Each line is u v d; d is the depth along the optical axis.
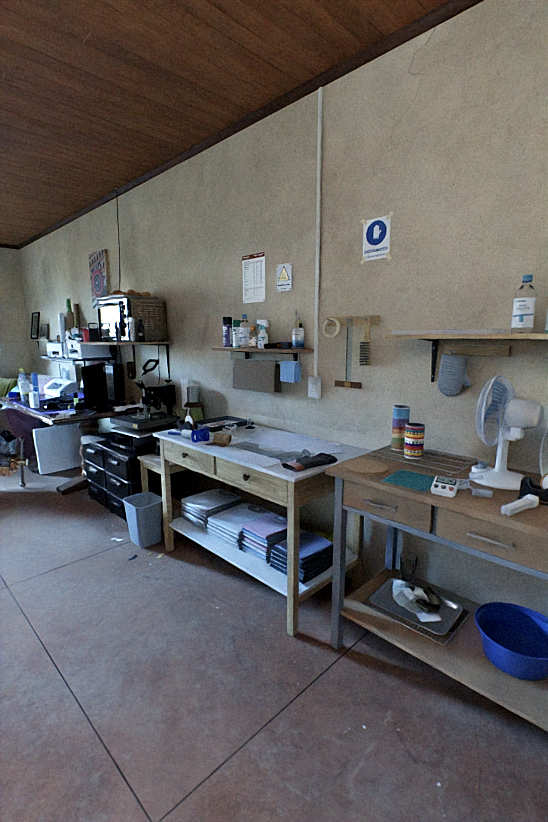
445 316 1.837
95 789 1.299
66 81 2.151
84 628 2.015
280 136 2.358
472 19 1.613
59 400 4.017
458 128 1.700
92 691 1.657
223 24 1.762
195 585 2.359
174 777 1.333
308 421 2.495
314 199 2.250
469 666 1.520
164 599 2.234
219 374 3.054
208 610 2.143
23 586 2.356
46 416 3.363
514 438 1.508
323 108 2.135
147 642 1.921
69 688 1.675
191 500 2.715
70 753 1.411
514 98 1.551
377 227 2.008
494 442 1.531
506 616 1.659
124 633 1.980
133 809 1.243
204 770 1.354
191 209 3.030
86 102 2.345
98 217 4.105
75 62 2.002
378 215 1.999
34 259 5.624
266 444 2.296
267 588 2.328
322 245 2.253
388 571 2.133
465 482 1.523
